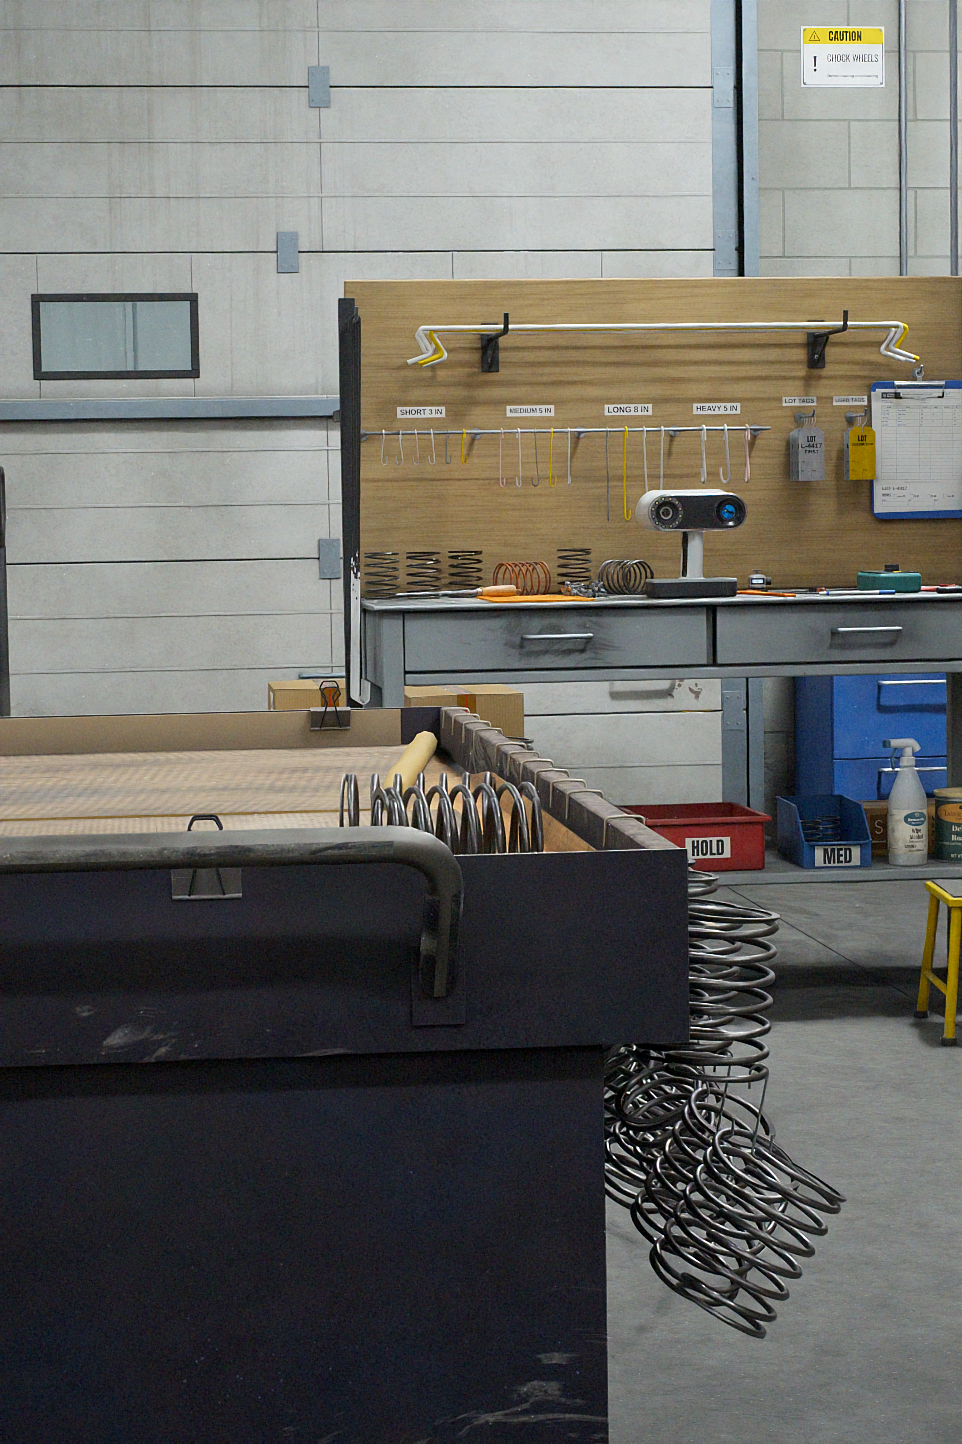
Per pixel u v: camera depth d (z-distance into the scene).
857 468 6.729
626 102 8.628
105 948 2.167
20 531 8.442
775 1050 5.945
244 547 8.528
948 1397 3.639
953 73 6.897
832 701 8.424
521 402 6.728
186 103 8.463
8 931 2.158
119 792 3.224
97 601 8.484
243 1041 2.183
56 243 8.444
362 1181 2.229
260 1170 2.220
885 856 6.661
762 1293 2.290
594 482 6.763
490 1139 2.238
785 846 6.660
